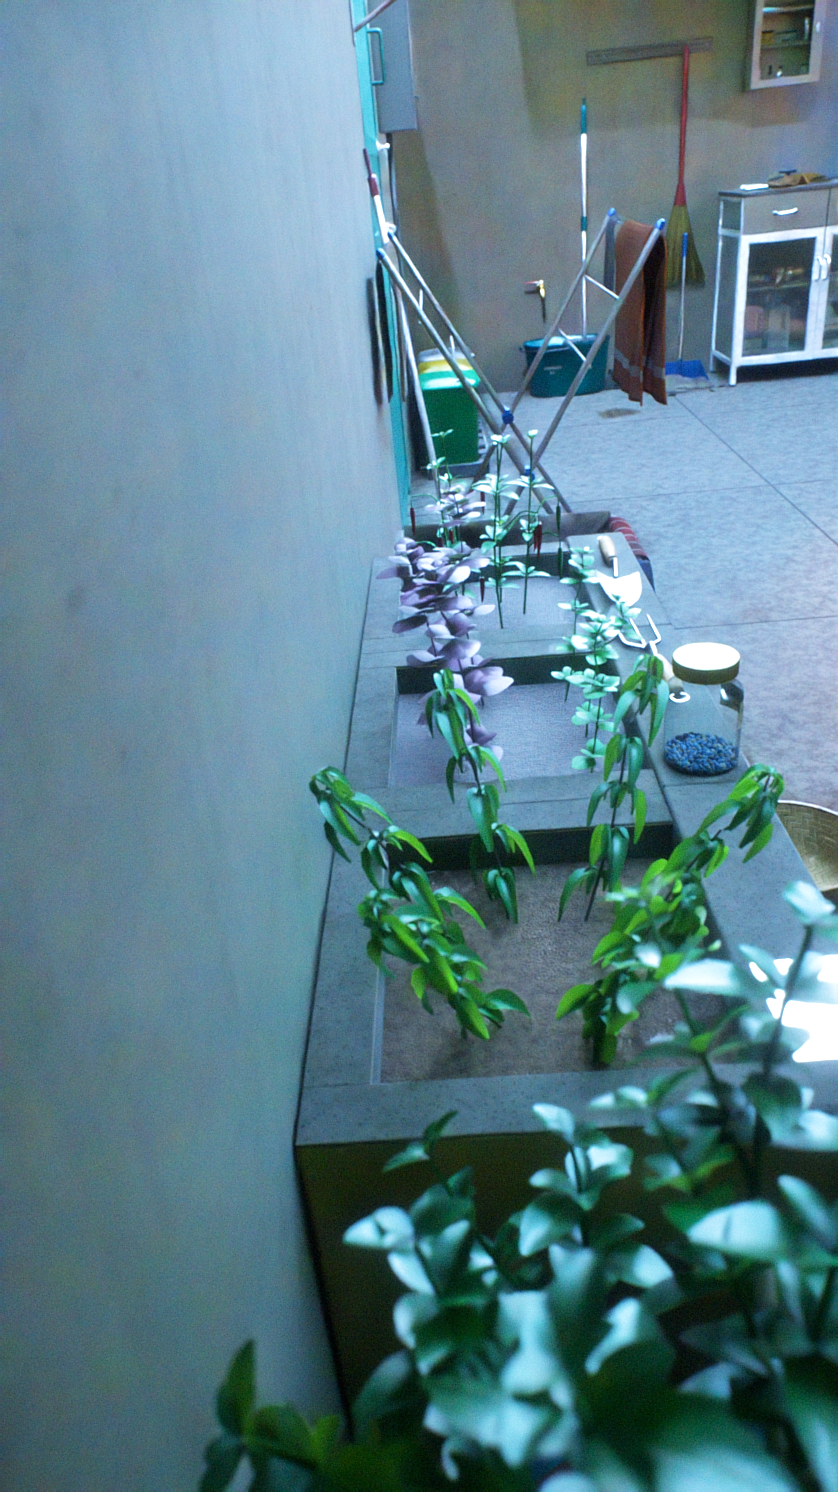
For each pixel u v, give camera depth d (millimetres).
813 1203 354
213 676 650
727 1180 792
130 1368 430
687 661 1120
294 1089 819
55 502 412
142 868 485
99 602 453
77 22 491
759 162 5336
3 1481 320
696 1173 384
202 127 747
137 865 478
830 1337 353
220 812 642
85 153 485
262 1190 685
